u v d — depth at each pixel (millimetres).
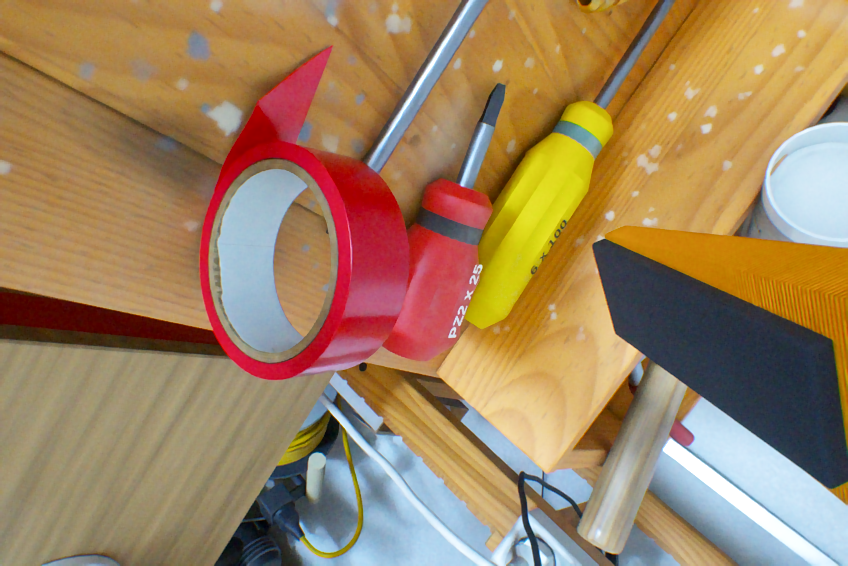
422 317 206
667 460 989
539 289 286
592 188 285
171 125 140
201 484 470
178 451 430
